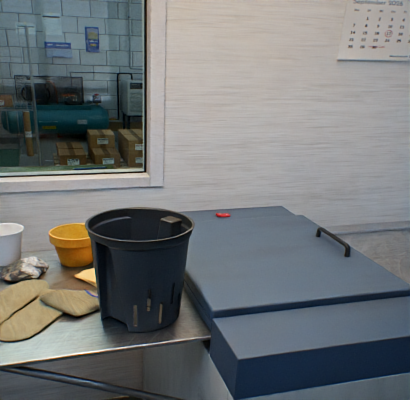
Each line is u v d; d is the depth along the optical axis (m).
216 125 1.550
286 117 1.603
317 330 0.970
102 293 1.026
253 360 0.884
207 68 1.469
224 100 1.524
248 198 1.690
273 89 1.552
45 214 1.520
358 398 1.001
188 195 1.624
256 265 1.201
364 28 1.544
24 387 1.759
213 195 1.649
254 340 0.929
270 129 1.605
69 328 1.027
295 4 1.463
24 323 1.027
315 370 0.937
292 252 1.284
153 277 0.960
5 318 1.038
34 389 1.774
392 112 1.702
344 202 1.804
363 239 1.553
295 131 1.633
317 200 1.769
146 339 0.998
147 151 1.556
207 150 1.576
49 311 1.070
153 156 1.530
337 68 1.581
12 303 1.099
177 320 1.068
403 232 1.625
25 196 1.481
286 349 0.906
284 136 1.629
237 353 0.889
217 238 1.358
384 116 1.700
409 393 1.037
